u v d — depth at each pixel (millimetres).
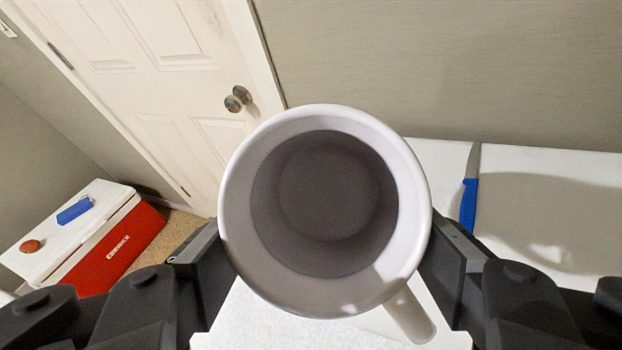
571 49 379
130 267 1497
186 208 1653
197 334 331
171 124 981
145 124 1056
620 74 380
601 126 438
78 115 1240
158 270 59
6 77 1228
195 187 1376
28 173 1428
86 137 1422
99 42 780
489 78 448
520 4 364
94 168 1706
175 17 606
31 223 1466
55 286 55
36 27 841
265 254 87
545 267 302
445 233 71
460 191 399
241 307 341
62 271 1212
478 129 524
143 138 1156
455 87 480
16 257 1226
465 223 348
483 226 352
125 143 1277
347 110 73
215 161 1058
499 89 455
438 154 463
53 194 1536
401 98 538
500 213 360
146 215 1547
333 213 190
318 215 190
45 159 1483
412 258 71
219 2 534
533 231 334
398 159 77
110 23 700
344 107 74
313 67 562
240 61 626
